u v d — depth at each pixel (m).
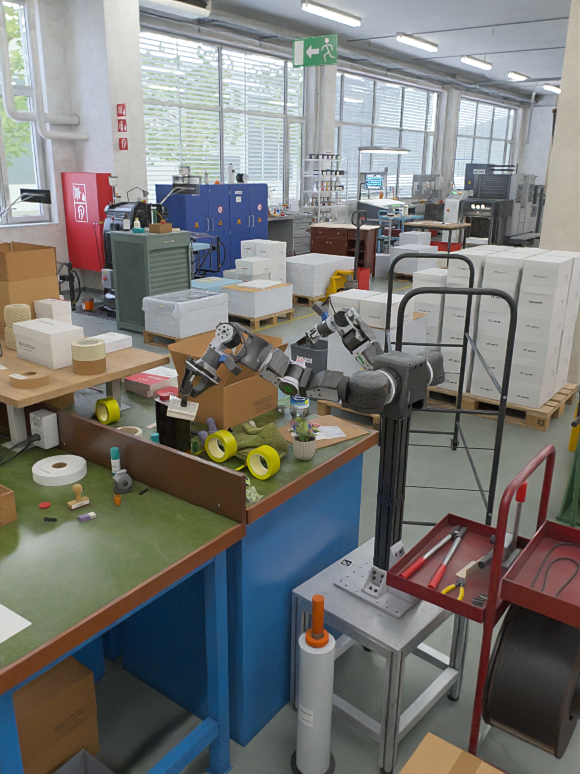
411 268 10.577
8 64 7.823
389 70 14.782
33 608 1.423
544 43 12.884
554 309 4.524
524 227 16.354
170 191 9.374
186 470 1.847
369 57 13.446
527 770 2.050
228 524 1.766
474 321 4.859
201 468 1.807
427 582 1.915
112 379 2.265
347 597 2.089
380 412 1.900
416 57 14.768
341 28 11.767
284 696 2.263
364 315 4.514
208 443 2.088
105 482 1.987
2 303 2.608
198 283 7.770
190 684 2.204
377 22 11.230
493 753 2.108
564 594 1.737
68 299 8.935
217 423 2.341
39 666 1.309
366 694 2.335
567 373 5.212
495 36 12.271
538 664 1.750
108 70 8.189
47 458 2.070
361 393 1.767
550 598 1.640
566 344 5.003
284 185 12.993
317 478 2.064
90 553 1.625
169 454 1.873
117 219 7.894
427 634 1.992
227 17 10.667
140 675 2.376
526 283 4.544
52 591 1.480
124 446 1.989
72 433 2.138
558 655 1.742
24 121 8.167
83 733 2.016
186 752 1.846
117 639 2.471
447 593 1.867
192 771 2.029
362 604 2.057
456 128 17.914
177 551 1.639
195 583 2.050
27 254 2.593
